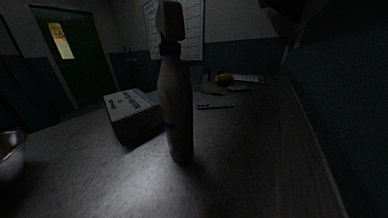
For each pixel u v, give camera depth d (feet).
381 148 0.194
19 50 4.819
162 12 0.310
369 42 0.289
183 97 0.429
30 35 5.026
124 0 5.993
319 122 0.417
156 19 0.445
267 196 0.442
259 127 0.867
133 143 0.753
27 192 0.455
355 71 0.324
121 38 8.026
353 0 0.402
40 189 0.472
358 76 0.307
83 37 6.901
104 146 0.731
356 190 0.199
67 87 6.736
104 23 7.415
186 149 0.569
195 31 3.729
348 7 0.433
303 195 0.303
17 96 3.237
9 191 0.450
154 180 0.523
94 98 8.289
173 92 0.409
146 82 7.787
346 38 0.410
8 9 4.235
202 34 3.581
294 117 0.598
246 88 1.731
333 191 0.210
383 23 0.248
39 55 5.464
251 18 2.614
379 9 0.266
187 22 3.805
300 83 0.882
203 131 0.849
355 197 0.188
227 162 0.599
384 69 0.228
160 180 0.522
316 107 0.520
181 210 0.414
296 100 0.650
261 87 1.839
